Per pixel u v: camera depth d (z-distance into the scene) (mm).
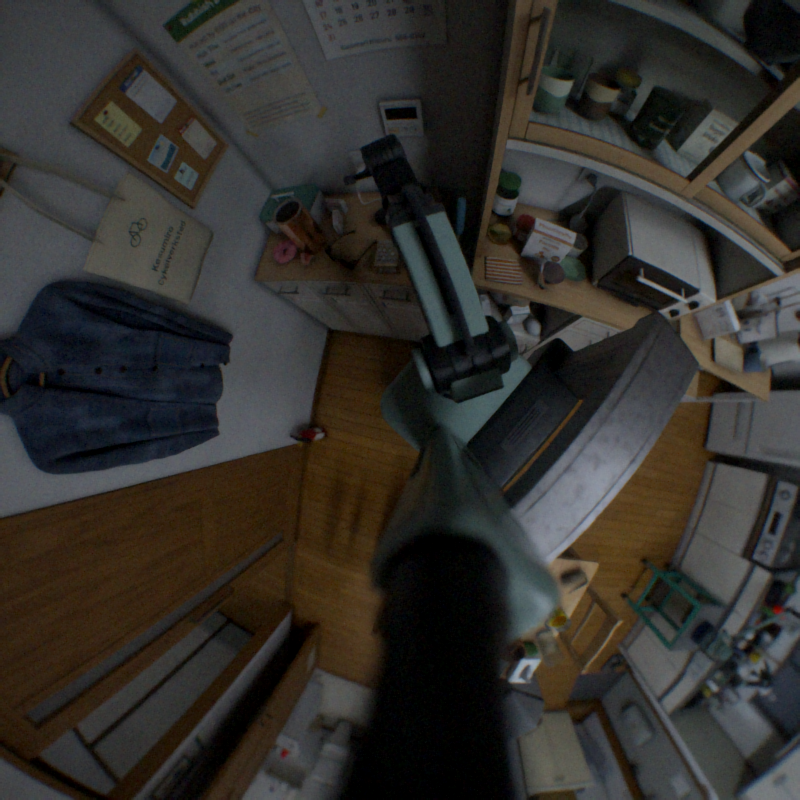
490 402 539
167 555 675
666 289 383
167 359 558
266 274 846
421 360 400
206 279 657
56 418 273
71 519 334
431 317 364
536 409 507
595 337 733
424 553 98
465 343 348
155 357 521
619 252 426
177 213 422
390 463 1653
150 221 362
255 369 1055
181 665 1320
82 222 231
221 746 714
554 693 1392
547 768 755
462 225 584
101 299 324
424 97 340
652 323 208
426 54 224
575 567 789
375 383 1654
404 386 576
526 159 445
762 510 551
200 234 513
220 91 279
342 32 176
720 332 408
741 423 777
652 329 208
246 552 1201
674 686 577
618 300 577
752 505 634
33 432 225
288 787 1002
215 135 407
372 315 1166
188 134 335
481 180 595
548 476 246
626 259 402
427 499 139
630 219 375
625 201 373
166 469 663
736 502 763
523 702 838
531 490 251
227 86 270
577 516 239
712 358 487
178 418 657
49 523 271
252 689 1199
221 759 656
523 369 520
